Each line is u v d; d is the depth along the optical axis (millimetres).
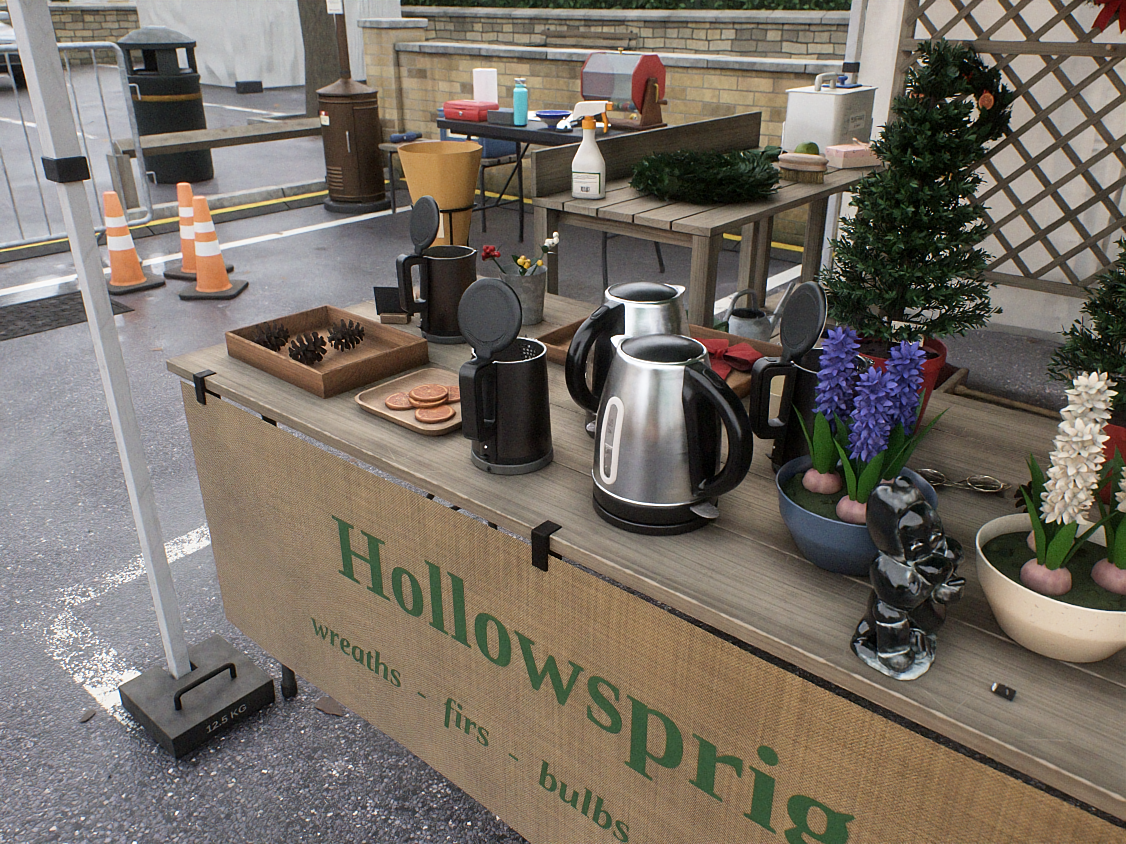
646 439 1053
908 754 862
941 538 856
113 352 1596
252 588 1694
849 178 2477
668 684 1042
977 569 933
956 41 3145
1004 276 3290
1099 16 2795
